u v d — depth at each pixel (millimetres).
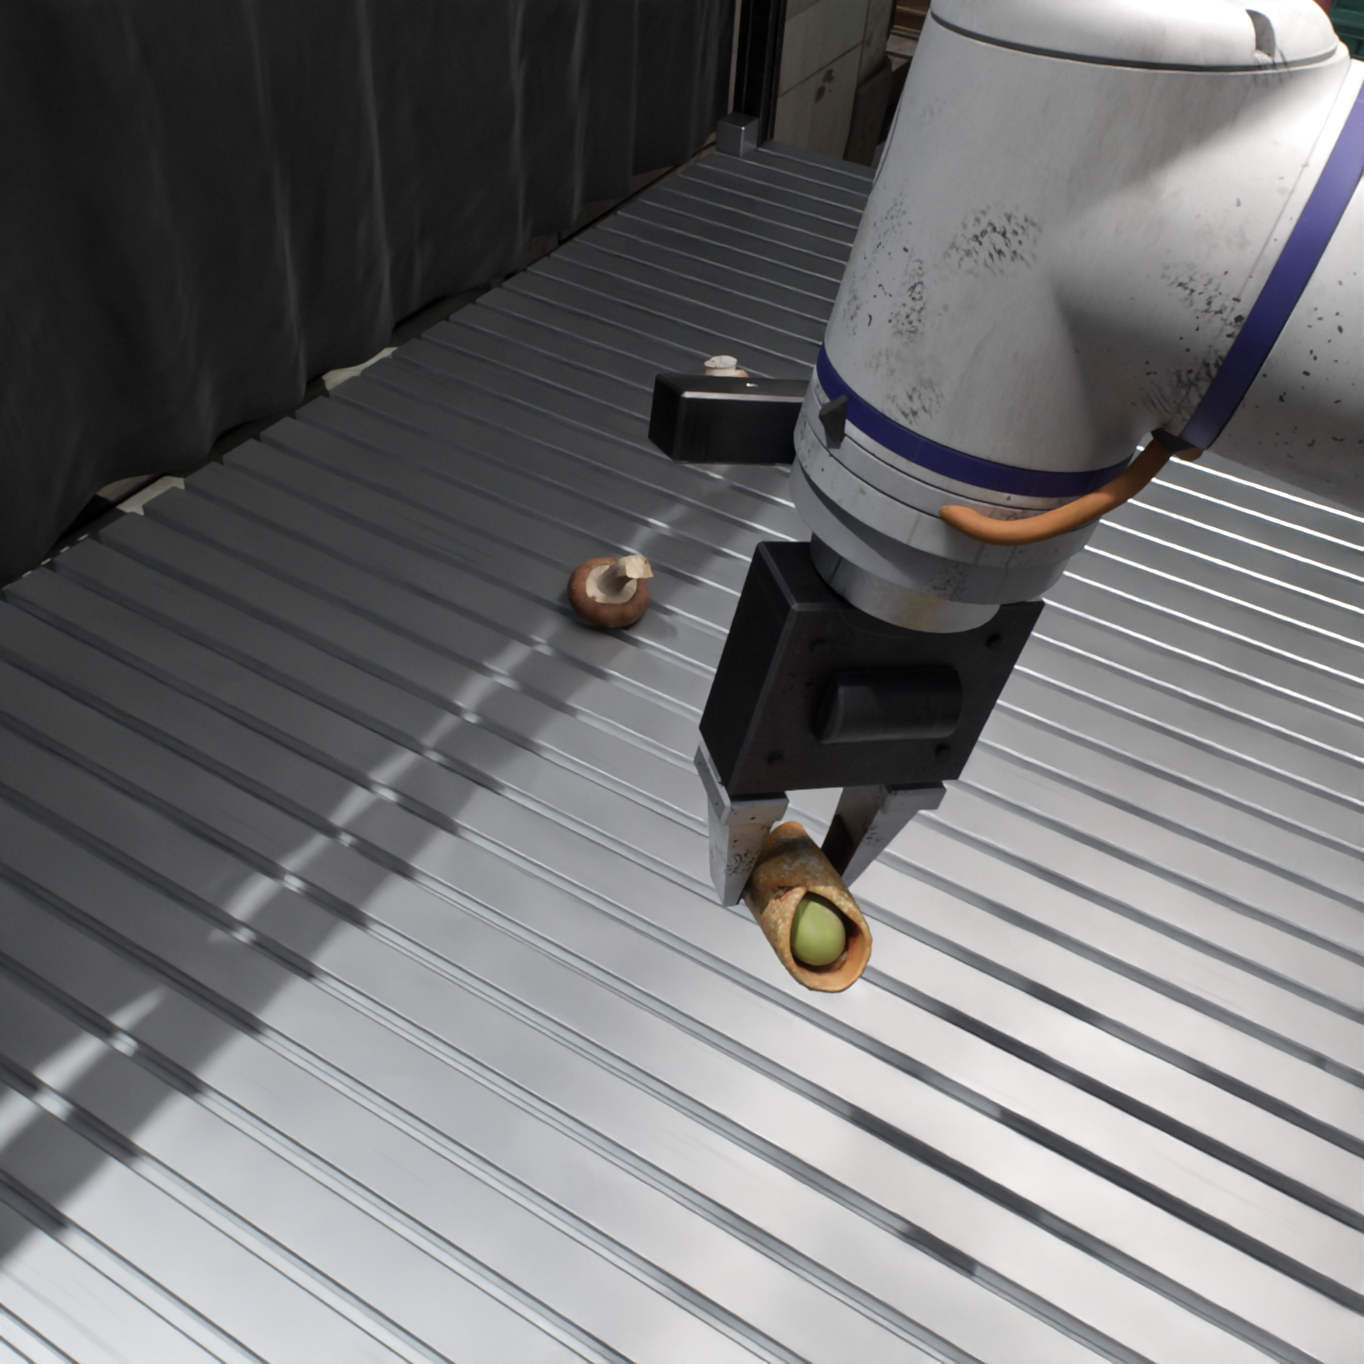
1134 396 369
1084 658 1007
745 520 1104
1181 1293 666
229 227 1064
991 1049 753
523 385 1237
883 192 378
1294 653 1018
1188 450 395
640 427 1196
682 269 1422
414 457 1143
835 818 562
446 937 788
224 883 807
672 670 966
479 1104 712
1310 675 1000
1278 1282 668
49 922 781
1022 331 360
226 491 1093
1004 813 883
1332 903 843
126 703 912
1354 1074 759
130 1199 666
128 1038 733
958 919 818
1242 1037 768
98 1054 722
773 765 486
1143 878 849
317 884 811
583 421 1198
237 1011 749
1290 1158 716
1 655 953
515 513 1093
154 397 1064
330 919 792
